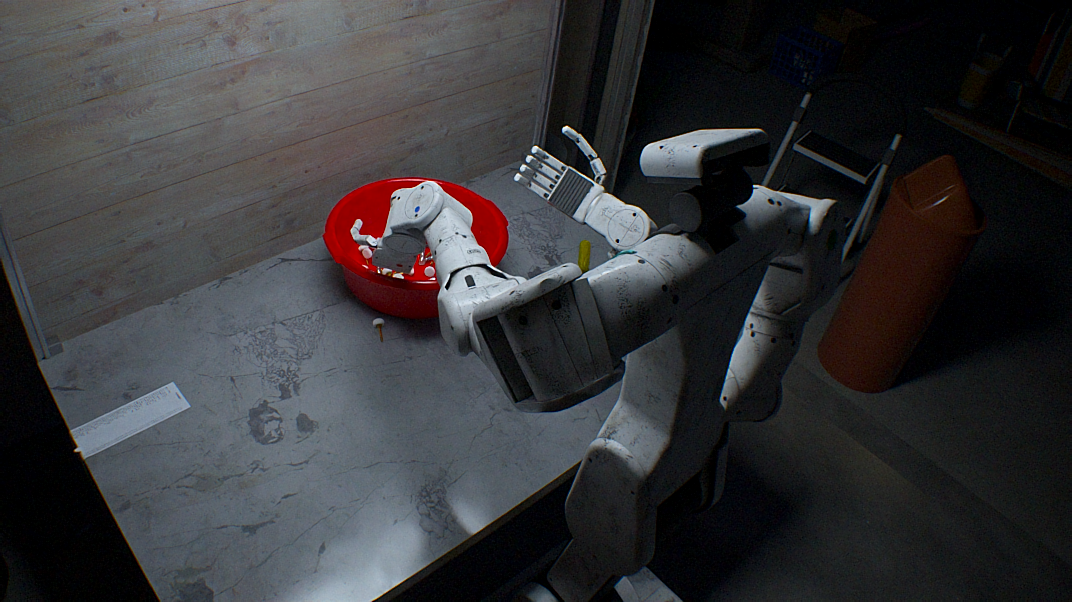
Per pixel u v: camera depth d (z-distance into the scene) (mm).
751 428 2499
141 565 1163
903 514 2238
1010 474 2373
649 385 1010
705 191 863
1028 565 2091
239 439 1379
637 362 1014
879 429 2517
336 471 1344
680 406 981
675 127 4106
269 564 1191
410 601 1960
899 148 4199
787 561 2103
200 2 1335
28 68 1192
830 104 4561
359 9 1568
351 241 1794
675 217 879
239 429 1397
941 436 2501
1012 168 4175
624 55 2779
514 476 1364
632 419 1051
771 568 2084
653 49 4935
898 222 2314
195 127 1470
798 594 2018
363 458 1371
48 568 1916
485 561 2069
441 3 1699
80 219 1407
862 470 2374
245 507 1269
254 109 1538
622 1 2669
